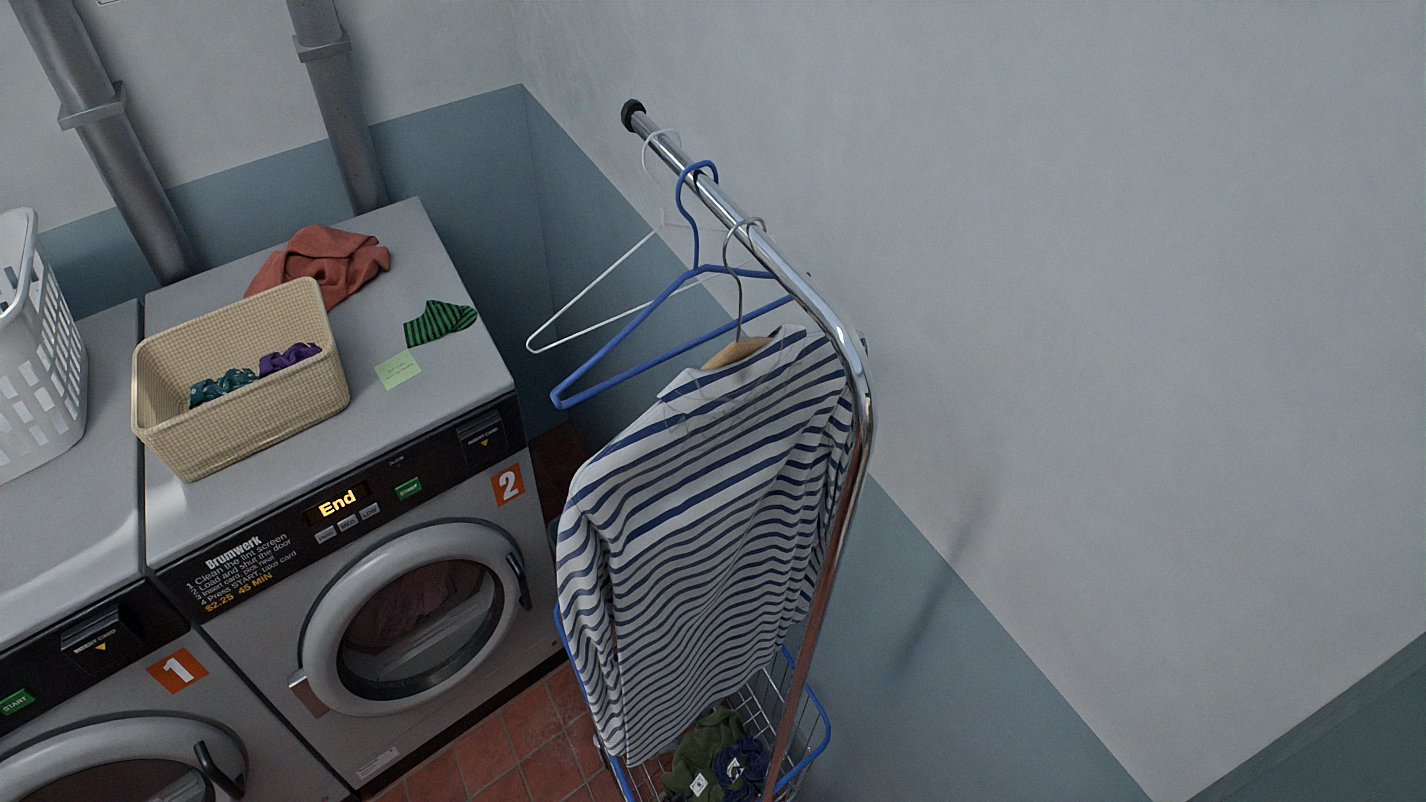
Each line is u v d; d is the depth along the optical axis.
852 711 1.288
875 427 0.515
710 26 0.952
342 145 1.504
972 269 0.691
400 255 1.489
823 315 0.514
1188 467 0.553
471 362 1.276
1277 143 0.422
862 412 0.508
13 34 1.099
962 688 0.948
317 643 1.232
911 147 0.708
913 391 0.836
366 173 1.567
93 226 1.341
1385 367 0.407
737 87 0.946
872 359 0.886
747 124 0.955
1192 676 0.612
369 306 1.370
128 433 1.123
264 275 1.320
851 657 1.218
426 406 1.198
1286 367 0.462
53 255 1.318
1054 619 0.749
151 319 1.318
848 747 1.360
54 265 1.328
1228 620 0.563
